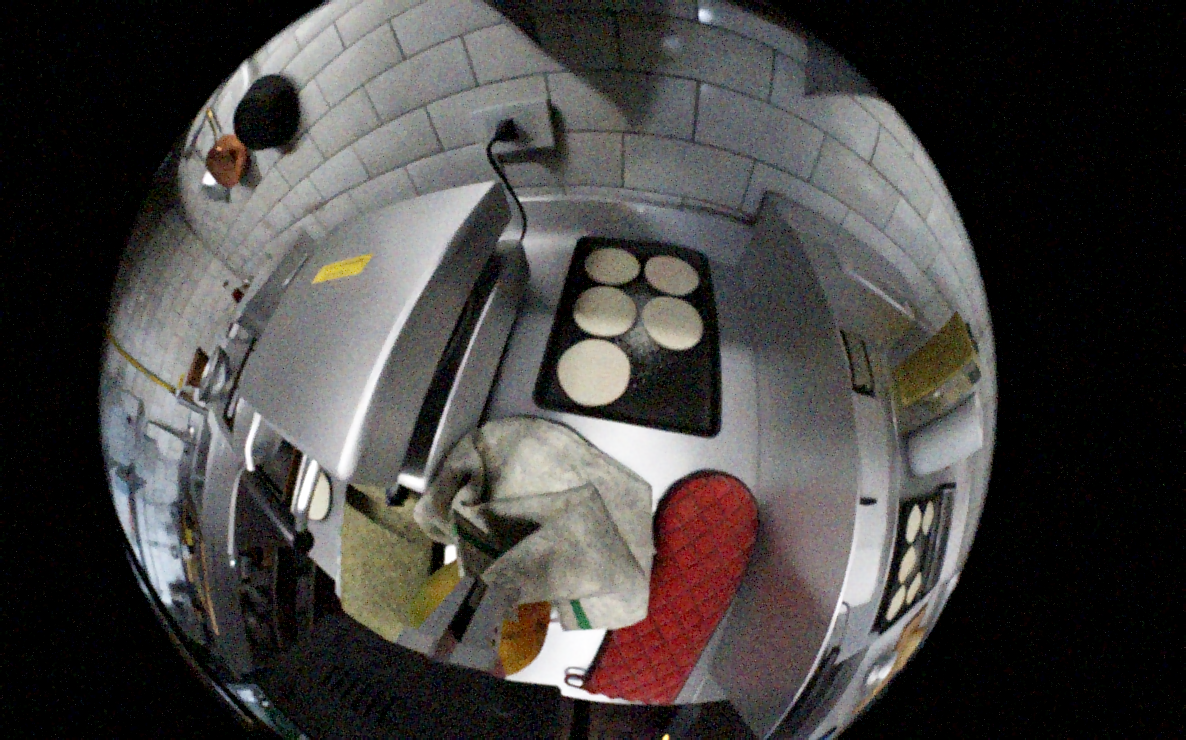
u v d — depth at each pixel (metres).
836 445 0.132
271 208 0.375
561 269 0.412
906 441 0.180
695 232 0.341
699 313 0.344
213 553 0.348
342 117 0.202
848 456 0.115
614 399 0.307
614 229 0.391
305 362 0.177
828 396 0.152
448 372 0.261
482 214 0.221
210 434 0.628
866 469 0.200
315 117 0.176
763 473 0.244
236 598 0.373
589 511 0.180
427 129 0.267
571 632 0.224
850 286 0.204
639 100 0.191
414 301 0.175
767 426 0.256
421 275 0.183
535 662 0.212
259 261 0.620
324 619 0.051
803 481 0.167
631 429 0.302
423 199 0.250
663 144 0.244
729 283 0.359
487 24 0.094
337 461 0.134
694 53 0.093
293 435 0.150
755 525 0.212
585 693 0.185
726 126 0.177
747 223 0.293
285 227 0.462
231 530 0.212
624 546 0.185
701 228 0.330
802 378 0.196
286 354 0.192
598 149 0.283
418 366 0.190
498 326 0.314
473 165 0.340
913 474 0.148
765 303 0.280
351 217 0.460
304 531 0.153
